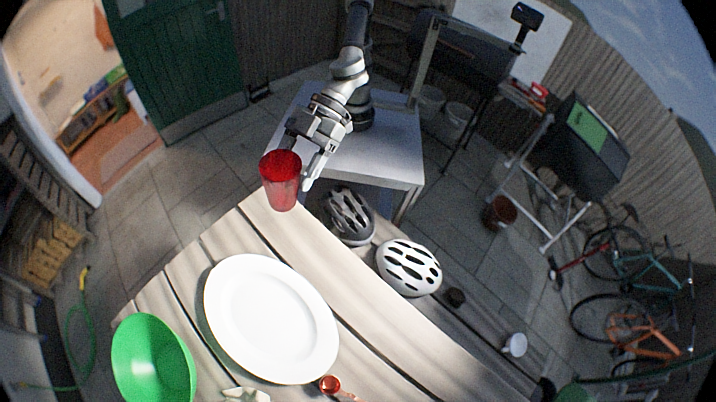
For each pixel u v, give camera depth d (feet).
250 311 1.512
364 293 1.694
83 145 5.366
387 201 4.427
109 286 3.218
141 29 2.509
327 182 4.120
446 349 1.500
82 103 4.384
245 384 1.249
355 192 2.823
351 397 1.270
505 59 2.955
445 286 2.714
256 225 1.892
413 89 2.422
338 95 1.177
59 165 2.426
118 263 3.541
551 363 3.246
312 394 1.279
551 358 3.310
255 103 6.515
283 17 5.463
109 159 5.015
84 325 2.508
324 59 8.137
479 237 4.767
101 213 4.056
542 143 3.807
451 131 5.129
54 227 2.363
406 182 2.446
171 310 1.420
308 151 2.533
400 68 6.712
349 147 2.614
